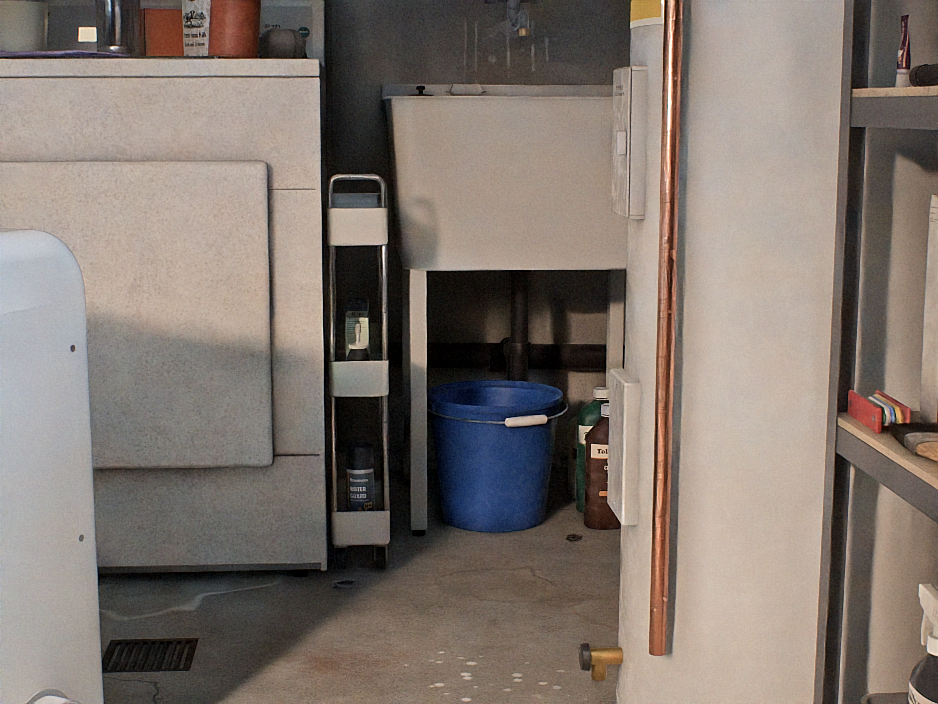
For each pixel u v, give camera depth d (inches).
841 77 61.98
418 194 107.80
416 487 112.42
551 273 132.27
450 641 90.89
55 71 94.68
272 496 100.84
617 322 127.27
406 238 109.05
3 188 94.66
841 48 64.55
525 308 121.64
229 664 86.95
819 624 65.81
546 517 118.60
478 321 132.45
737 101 66.36
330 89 127.86
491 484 113.03
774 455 68.15
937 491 52.54
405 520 117.64
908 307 67.13
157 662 87.29
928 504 53.38
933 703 61.18
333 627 93.28
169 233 96.06
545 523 116.88
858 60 61.87
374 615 95.53
